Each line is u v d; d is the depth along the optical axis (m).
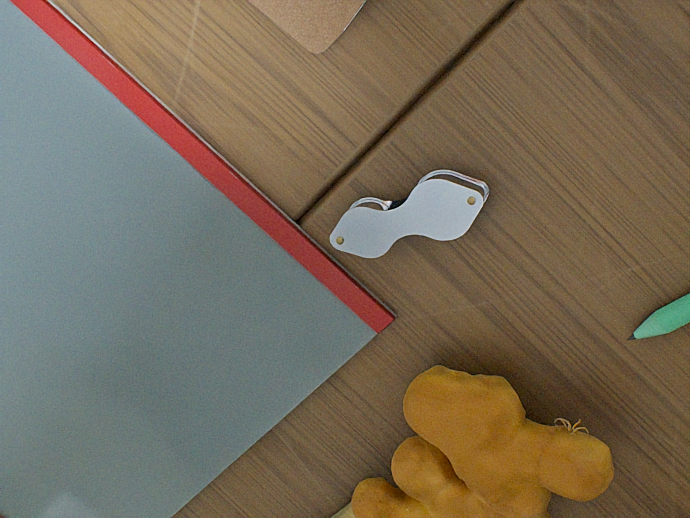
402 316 0.393
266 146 0.379
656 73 0.308
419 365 0.402
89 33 0.385
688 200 0.324
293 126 0.370
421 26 0.331
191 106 0.384
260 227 0.394
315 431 0.444
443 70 0.339
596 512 0.404
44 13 0.384
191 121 0.387
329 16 0.334
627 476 0.389
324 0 0.332
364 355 0.411
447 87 0.338
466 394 0.363
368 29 0.339
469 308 0.379
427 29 0.330
